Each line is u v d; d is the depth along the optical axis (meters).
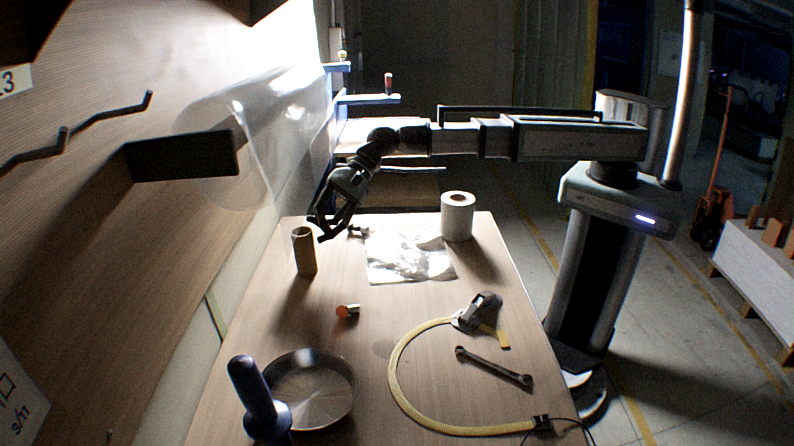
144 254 0.384
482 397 0.512
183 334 0.482
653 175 0.999
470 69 3.692
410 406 0.502
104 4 0.264
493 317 0.669
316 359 0.553
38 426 0.136
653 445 1.033
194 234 0.518
